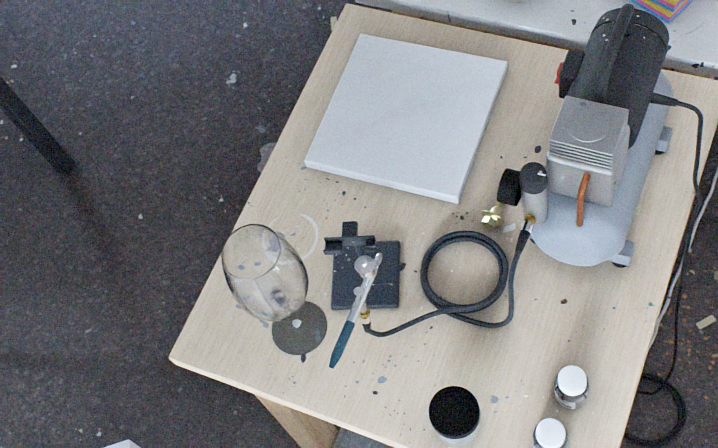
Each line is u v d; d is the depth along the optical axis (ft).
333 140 4.761
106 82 9.109
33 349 7.930
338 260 4.480
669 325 7.034
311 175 4.768
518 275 4.317
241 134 8.543
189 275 7.977
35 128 8.128
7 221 8.575
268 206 4.732
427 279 4.349
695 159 4.130
